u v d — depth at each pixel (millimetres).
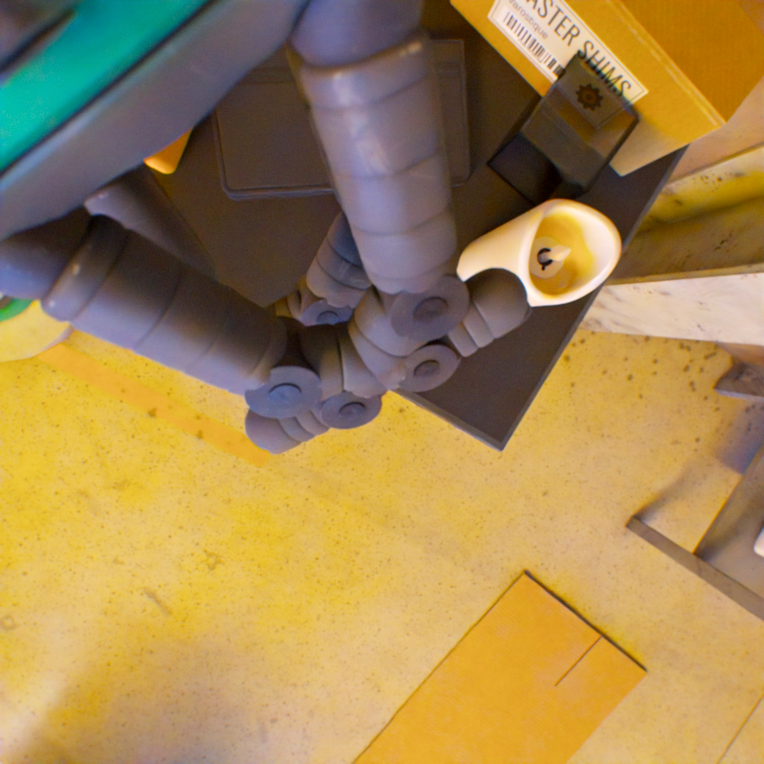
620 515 1409
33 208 55
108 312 69
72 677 1222
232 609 1262
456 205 424
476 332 98
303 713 1346
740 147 671
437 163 66
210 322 78
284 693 1326
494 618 1388
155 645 1244
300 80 88
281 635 1296
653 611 1486
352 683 1356
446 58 386
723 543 1191
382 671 1365
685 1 308
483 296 95
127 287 68
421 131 62
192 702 1286
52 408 1111
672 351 1349
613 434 1362
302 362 92
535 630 1417
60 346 1092
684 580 1486
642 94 348
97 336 73
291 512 1245
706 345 1364
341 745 1383
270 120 372
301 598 1288
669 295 714
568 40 350
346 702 1362
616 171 440
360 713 1376
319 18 50
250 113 369
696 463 1423
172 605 1234
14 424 1103
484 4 372
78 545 1171
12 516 1135
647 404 1364
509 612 1393
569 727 1499
